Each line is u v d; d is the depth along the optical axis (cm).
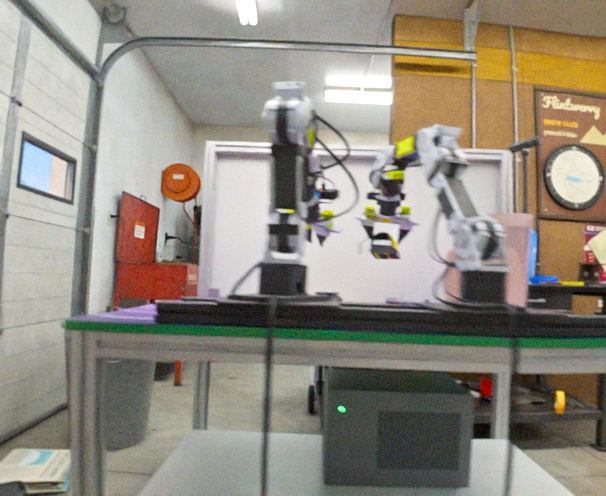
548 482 121.9
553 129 288.7
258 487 118.7
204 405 162.6
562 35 294.5
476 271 83.9
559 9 268.7
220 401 275.9
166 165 433.1
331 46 275.1
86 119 256.2
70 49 225.0
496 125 288.7
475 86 290.0
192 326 77.1
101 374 80.8
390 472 121.4
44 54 205.0
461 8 279.8
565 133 288.8
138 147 357.2
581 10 267.8
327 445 122.1
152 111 386.5
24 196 199.1
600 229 285.9
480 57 291.5
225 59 365.7
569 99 290.5
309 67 375.1
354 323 77.9
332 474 121.6
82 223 258.1
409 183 172.8
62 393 239.0
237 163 174.4
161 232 425.2
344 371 146.4
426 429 122.0
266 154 173.2
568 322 77.4
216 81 408.8
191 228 522.1
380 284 170.4
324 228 117.0
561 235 285.1
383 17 296.9
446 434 121.8
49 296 224.8
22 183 196.1
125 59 319.7
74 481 76.6
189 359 77.7
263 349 78.7
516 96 290.4
